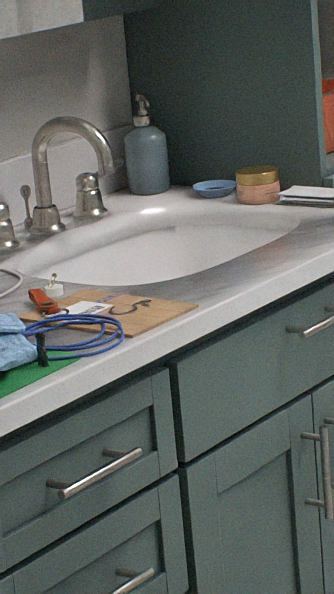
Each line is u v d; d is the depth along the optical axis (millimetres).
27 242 2157
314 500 2013
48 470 1603
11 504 1562
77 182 2272
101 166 2106
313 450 2024
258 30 2289
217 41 2341
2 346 1580
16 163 2251
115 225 2240
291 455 1981
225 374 1838
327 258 1958
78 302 1817
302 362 1979
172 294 1830
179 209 2296
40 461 1581
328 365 2033
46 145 2176
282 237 2054
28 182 2276
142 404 1712
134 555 1741
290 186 2332
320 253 1955
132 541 1735
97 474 1609
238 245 2278
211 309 1761
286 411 1960
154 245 2300
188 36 2373
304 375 1986
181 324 1717
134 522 1722
